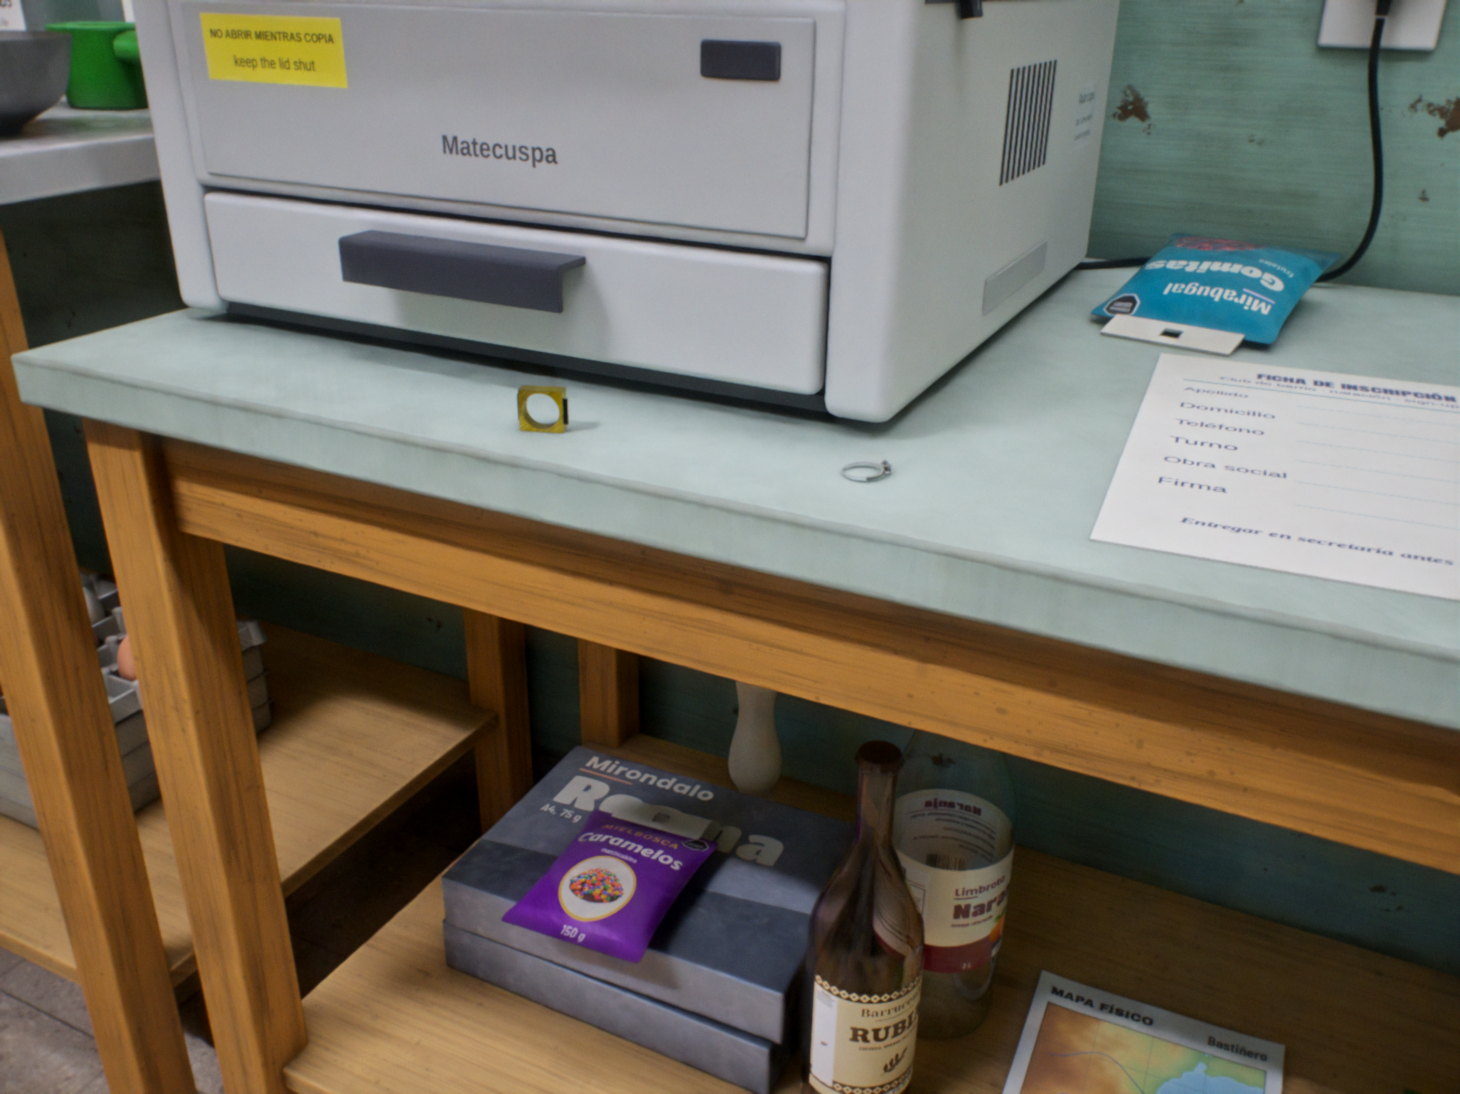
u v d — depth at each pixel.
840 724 1.308
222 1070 0.960
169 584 0.767
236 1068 0.949
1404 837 0.491
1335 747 0.490
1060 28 0.740
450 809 1.583
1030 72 0.698
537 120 0.617
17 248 1.618
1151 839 1.193
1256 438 0.614
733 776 1.173
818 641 0.581
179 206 0.752
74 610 0.885
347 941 1.366
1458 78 0.865
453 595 0.678
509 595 0.659
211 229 0.744
